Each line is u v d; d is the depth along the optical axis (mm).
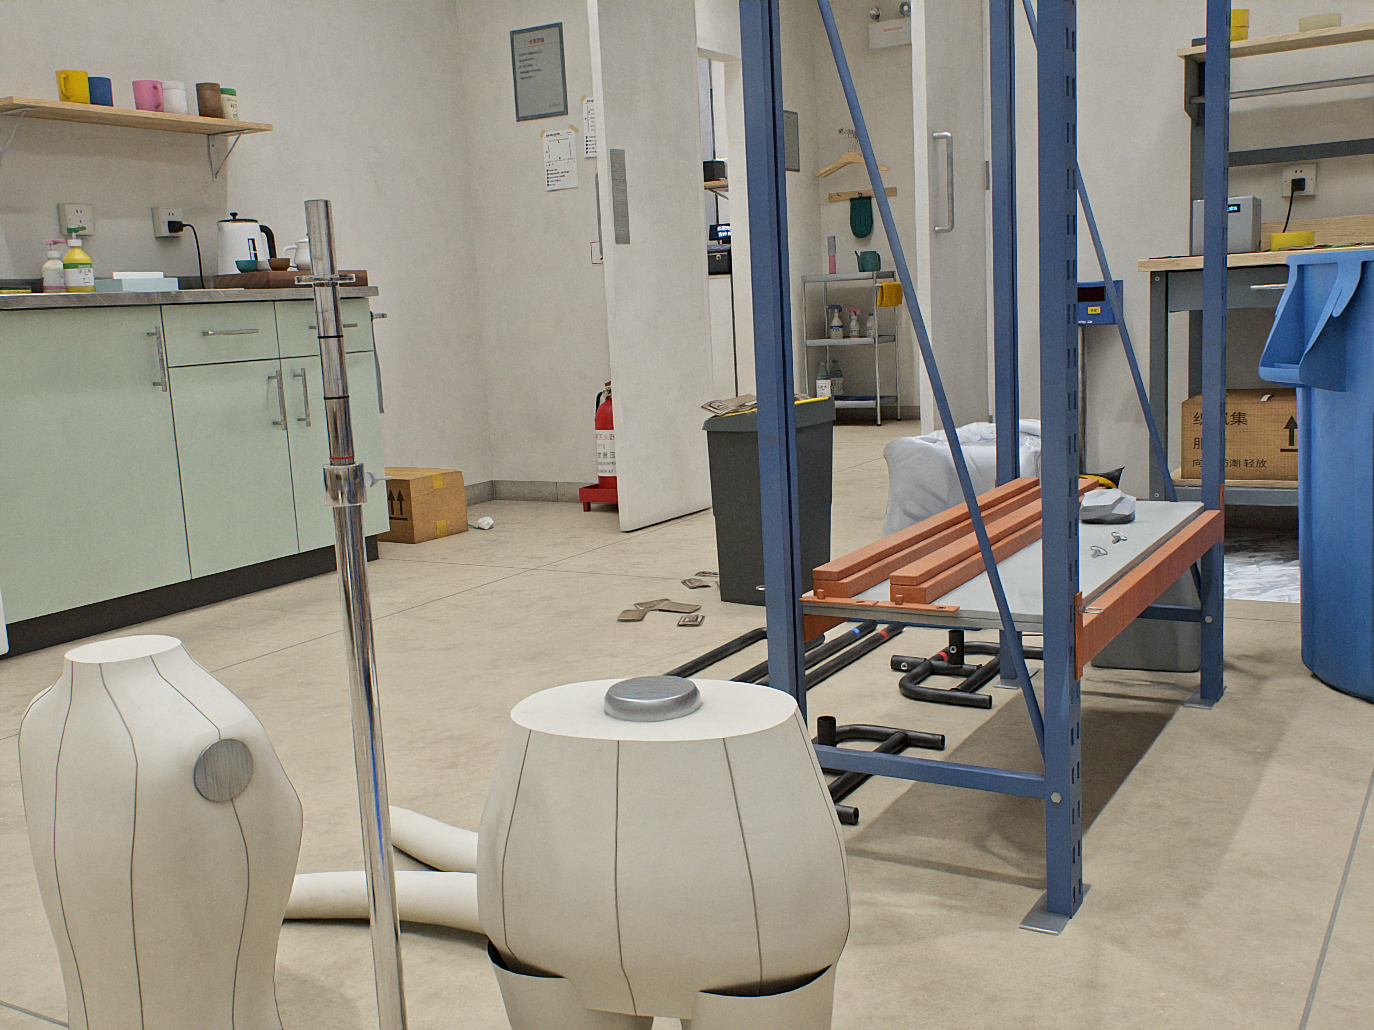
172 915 1345
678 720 1210
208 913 1358
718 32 6980
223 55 4343
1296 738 2263
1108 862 1822
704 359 4931
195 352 3661
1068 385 1575
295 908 1754
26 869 1996
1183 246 4077
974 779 1718
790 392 1788
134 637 1474
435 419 5249
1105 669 2712
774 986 1181
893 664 2769
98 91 3850
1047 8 1510
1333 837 1867
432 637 3270
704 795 1150
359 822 2105
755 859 1149
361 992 1579
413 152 5095
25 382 3251
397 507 4614
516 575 3970
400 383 5078
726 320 7517
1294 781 2076
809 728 2440
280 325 3908
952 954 1594
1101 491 2272
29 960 1709
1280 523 4057
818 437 3457
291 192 4598
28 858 2037
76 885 1369
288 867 1427
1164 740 2284
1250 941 1591
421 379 5174
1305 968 1525
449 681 2875
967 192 4183
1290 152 3834
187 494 3655
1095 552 2006
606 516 4974
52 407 3312
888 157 7805
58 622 3402
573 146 5102
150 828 1318
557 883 1179
